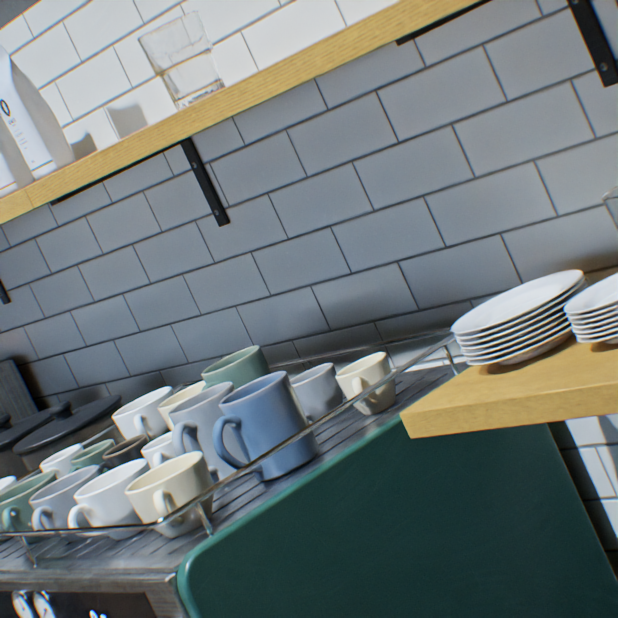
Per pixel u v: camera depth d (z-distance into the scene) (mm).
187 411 1909
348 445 1824
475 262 1944
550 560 1893
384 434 1796
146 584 1703
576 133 1731
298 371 2339
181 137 1824
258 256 2290
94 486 1939
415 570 1795
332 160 2069
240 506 1784
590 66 1676
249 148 2195
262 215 2239
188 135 1812
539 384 1576
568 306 1617
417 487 1810
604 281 1650
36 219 2752
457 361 2051
